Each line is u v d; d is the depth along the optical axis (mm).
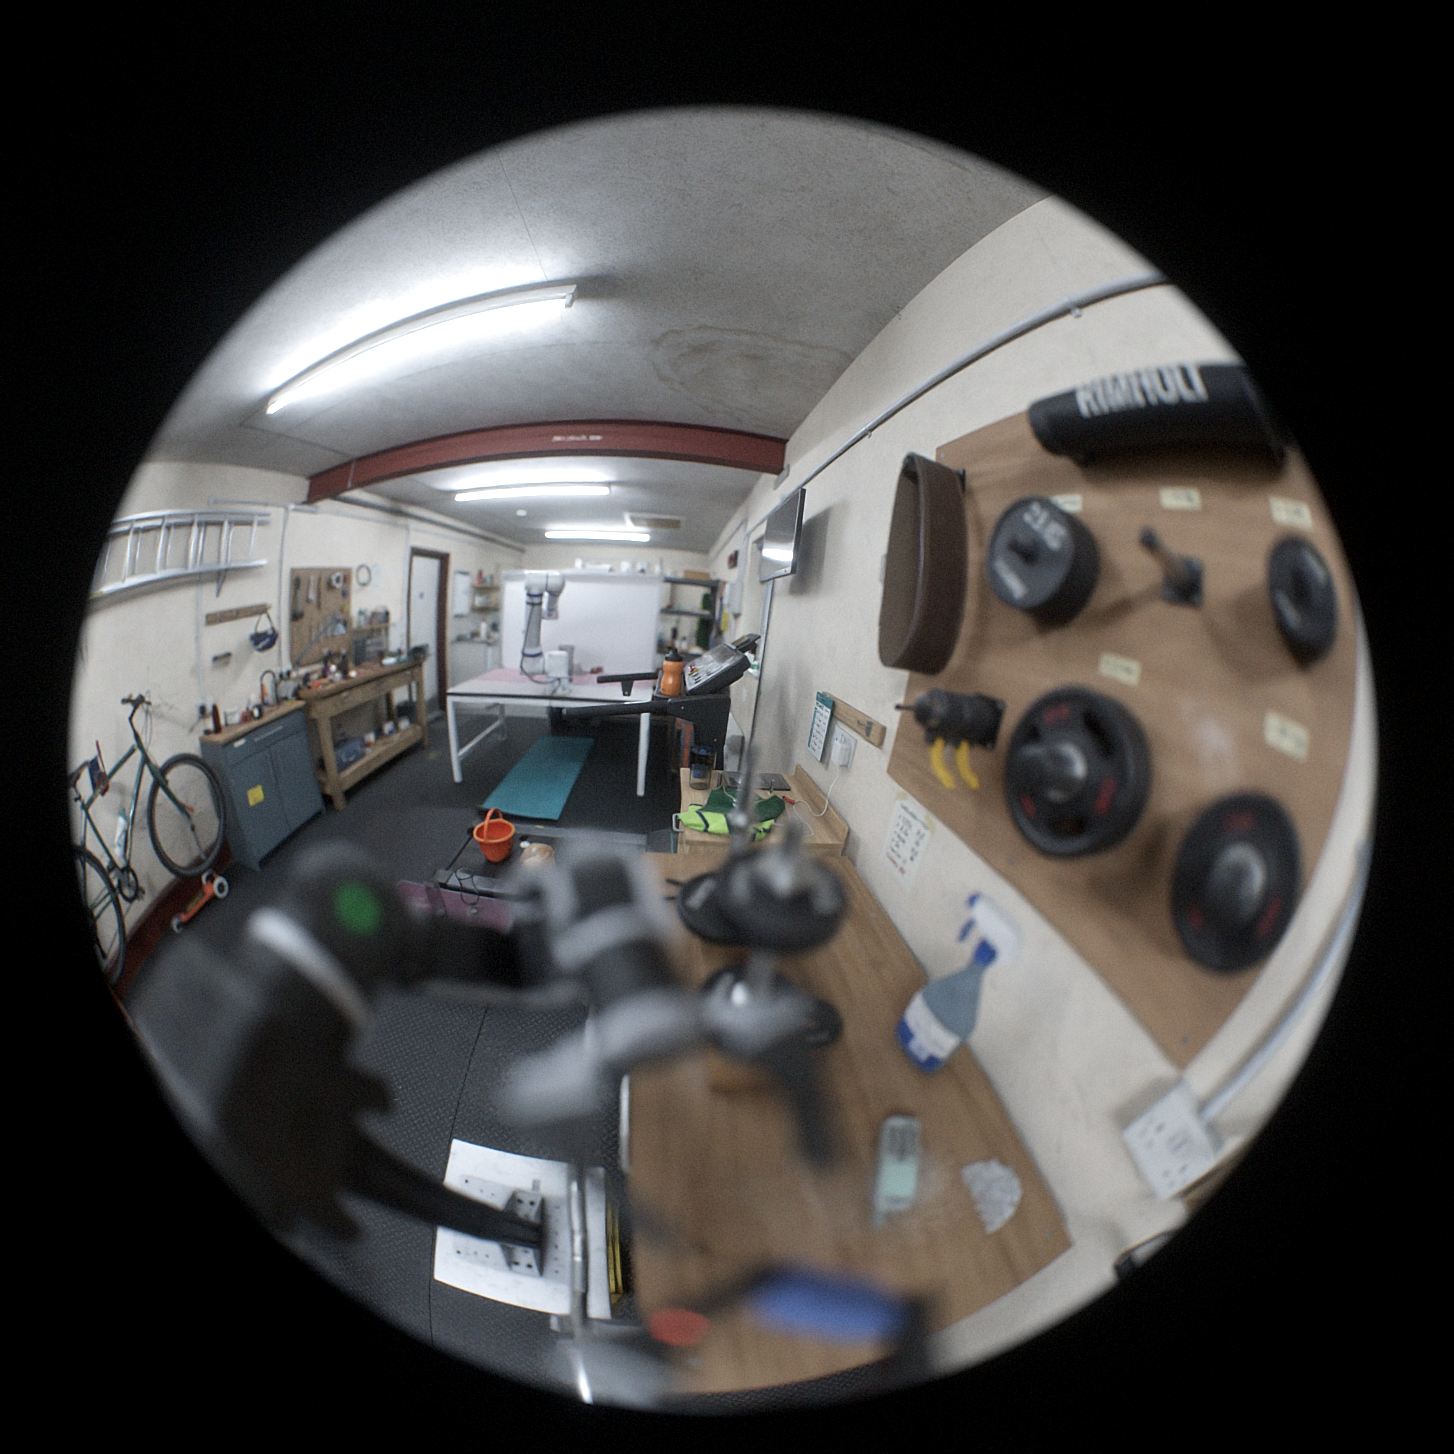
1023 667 483
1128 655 298
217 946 652
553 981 249
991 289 267
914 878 753
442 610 4041
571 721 4502
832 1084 411
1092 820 301
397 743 2810
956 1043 379
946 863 662
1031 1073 342
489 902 1468
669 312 763
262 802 1295
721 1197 256
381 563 2617
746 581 2863
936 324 483
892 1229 196
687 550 6493
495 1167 404
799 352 960
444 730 3850
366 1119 543
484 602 4931
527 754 3521
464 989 253
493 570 5239
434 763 3049
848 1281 55
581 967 174
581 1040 1156
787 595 1798
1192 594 188
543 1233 296
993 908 385
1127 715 282
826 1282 55
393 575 2867
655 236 379
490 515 3739
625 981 162
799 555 1632
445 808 2422
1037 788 331
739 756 2567
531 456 1729
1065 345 212
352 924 171
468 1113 754
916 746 768
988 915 380
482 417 1401
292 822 1576
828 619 1305
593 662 3695
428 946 228
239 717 1167
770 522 1645
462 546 4117
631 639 3672
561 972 237
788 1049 158
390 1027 919
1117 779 273
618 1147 799
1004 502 471
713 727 1402
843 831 993
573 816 2637
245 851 1154
